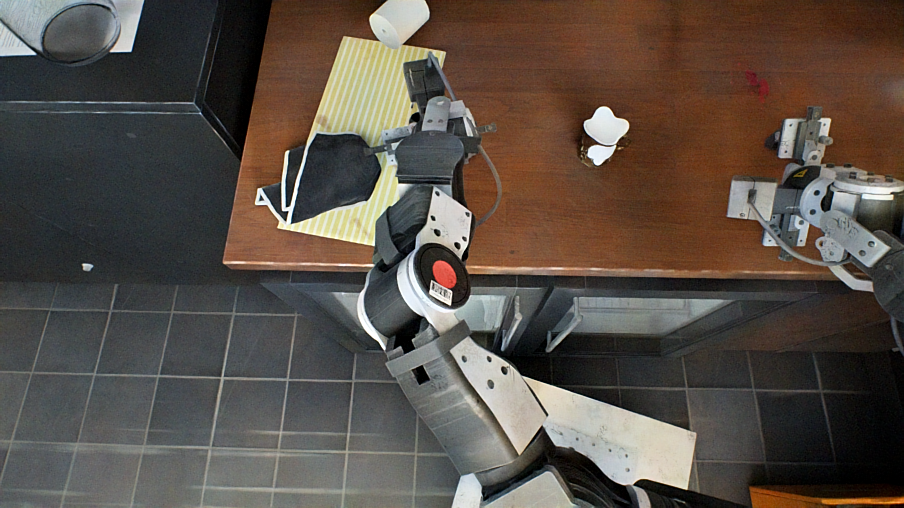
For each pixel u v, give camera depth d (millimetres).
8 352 1647
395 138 671
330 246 791
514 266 776
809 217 524
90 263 1506
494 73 896
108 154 900
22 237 1311
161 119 794
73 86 767
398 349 406
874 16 928
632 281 821
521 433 391
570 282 822
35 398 1596
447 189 463
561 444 1078
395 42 888
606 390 1580
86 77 772
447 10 946
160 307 1690
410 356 392
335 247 790
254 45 961
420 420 1559
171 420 1569
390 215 463
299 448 1536
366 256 784
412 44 920
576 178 824
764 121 855
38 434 1560
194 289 1711
